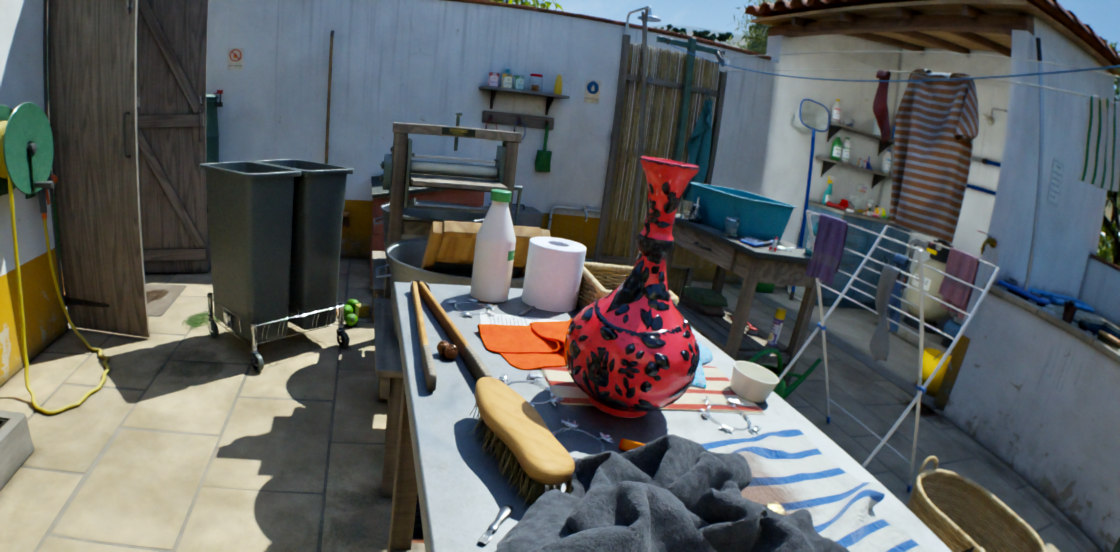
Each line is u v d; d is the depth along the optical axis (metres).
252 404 2.214
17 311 2.271
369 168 4.136
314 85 3.897
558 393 0.684
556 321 0.928
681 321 0.590
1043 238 1.915
